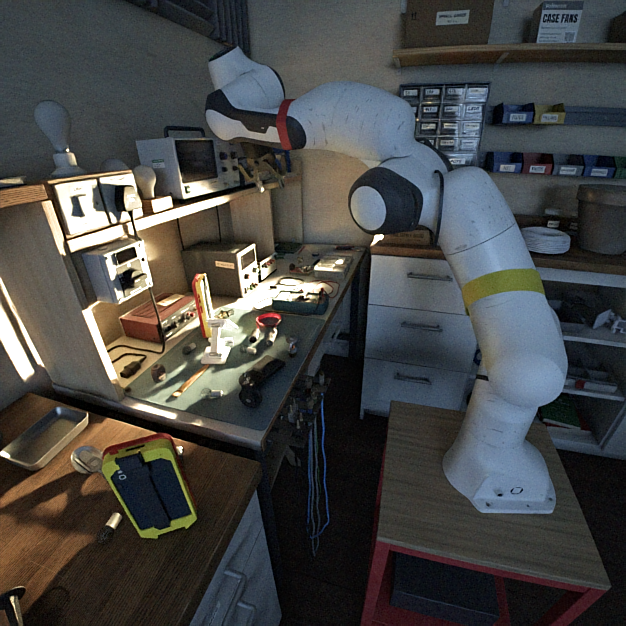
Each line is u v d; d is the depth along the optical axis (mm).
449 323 1218
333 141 526
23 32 604
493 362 449
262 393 714
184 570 408
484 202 424
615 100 1138
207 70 1194
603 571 492
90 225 577
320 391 721
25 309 644
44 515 469
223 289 1157
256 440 601
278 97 638
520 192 1393
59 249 528
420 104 1235
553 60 1120
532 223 1422
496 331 454
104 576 399
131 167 937
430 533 569
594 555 515
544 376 404
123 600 376
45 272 565
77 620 354
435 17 1055
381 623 799
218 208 1405
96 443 596
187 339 922
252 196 1376
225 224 1477
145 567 410
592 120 1189
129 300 1003
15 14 582
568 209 1364
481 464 589
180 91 1078
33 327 667
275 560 881
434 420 811
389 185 448
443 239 475
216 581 455
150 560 418
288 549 1089
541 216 1398
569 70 1142
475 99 1280
